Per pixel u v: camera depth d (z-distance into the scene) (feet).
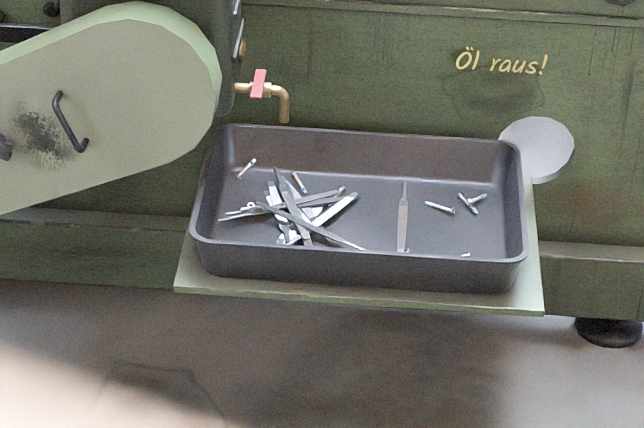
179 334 8.747
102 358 8.543
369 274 7.385
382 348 8.711
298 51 8.037
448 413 8.270
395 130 8.261
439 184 8.234
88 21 7.058
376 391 8.398
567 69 8.000
